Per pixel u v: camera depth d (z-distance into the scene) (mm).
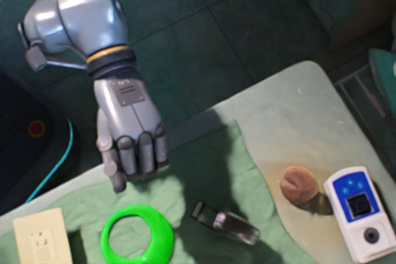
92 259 764
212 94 1746
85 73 1774
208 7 1835
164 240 761
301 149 805
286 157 802
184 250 766
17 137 1454
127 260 758
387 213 776
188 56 1785
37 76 1774
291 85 834
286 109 823
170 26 1817
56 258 726
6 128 1462
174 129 818
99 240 772
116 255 761
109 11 655
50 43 672
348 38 1743
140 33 1812
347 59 1773
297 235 770
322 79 836
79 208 785
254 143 809
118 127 638
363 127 1707
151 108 660
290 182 764
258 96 830
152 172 669
